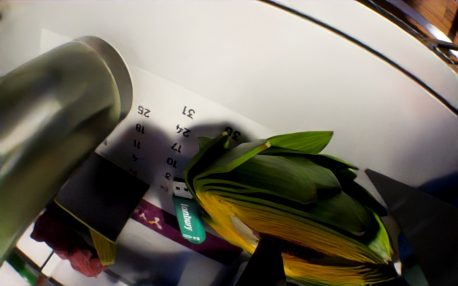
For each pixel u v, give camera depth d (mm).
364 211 74
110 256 242
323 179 77
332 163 106
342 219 65
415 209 54
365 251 67
